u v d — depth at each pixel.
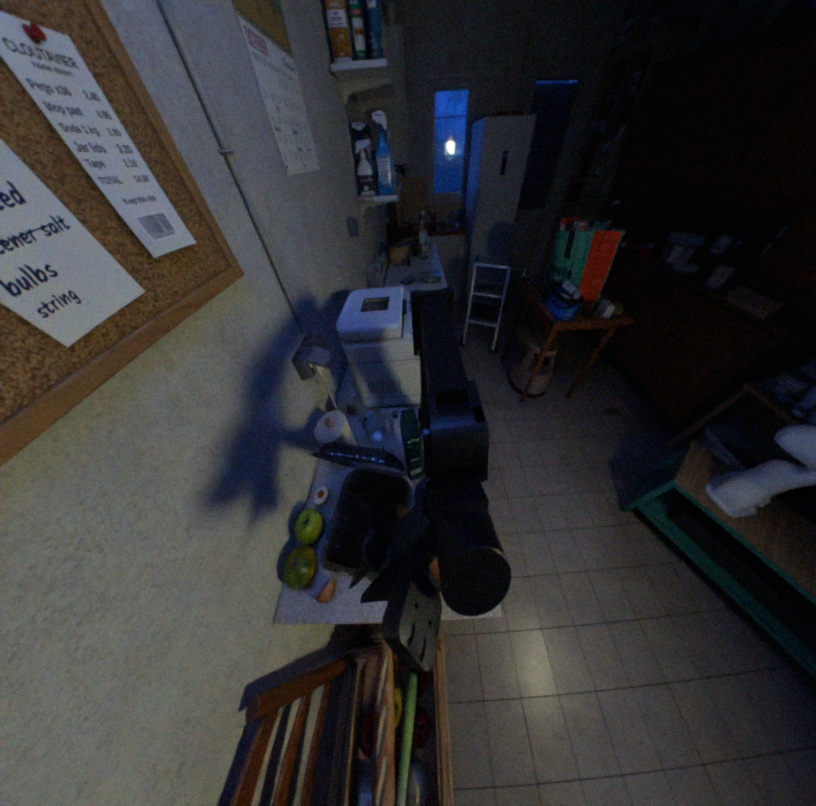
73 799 0.172
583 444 1.630
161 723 0.242
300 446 0.581
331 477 0.637
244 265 0.402
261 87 0.446
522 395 1.890
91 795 0.183
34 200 0.161
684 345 1.453
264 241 0.443
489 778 0.767
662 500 1.203
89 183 0.194
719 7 1.210
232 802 0.296
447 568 0.142
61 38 0.172
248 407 0.405
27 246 0.158
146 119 0.240
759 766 0.726
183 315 0.279
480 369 2.234
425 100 2.197
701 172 1.355
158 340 0.259
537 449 1.625
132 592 0.225
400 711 0.560
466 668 0.951
